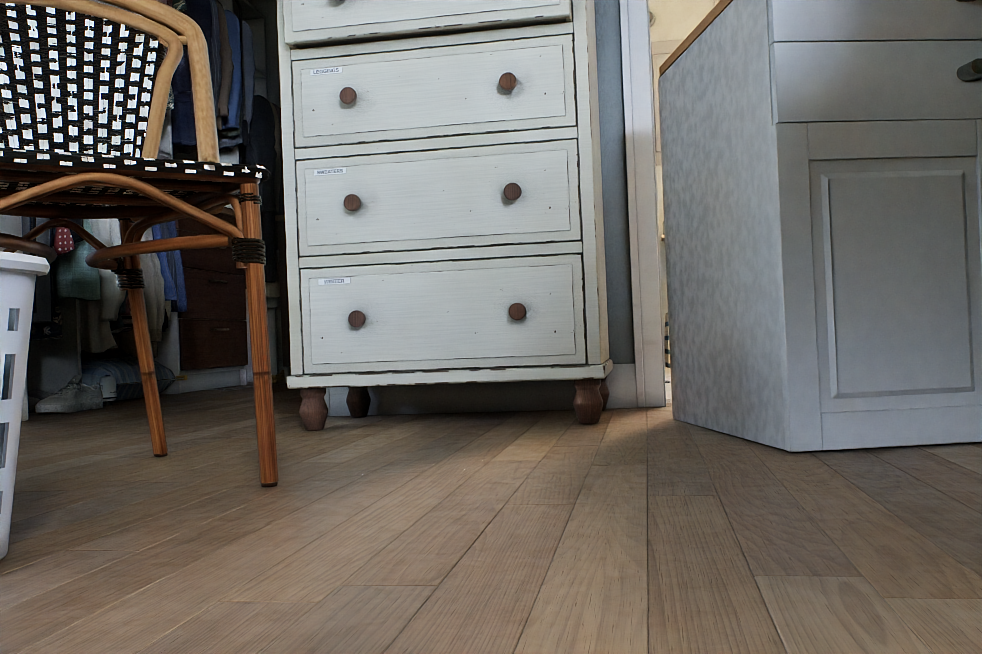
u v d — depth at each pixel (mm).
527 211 1966
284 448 1748
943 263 1415
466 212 1989
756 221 1491
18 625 664
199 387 4400
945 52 1423
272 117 4891
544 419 2131
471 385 2427
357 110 2032
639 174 2357
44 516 1112
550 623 618
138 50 1649
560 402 2386
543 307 1959
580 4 1953
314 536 931
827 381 1400
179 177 1222
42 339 3120
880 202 1407
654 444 1576
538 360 1963
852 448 1397
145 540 946
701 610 634
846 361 1398
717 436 1656
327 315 2042
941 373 1412
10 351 857
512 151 1975
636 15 2360
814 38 1404
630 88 2357
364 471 1390
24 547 935
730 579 709
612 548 826
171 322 4160
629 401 2356
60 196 1386
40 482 1413
